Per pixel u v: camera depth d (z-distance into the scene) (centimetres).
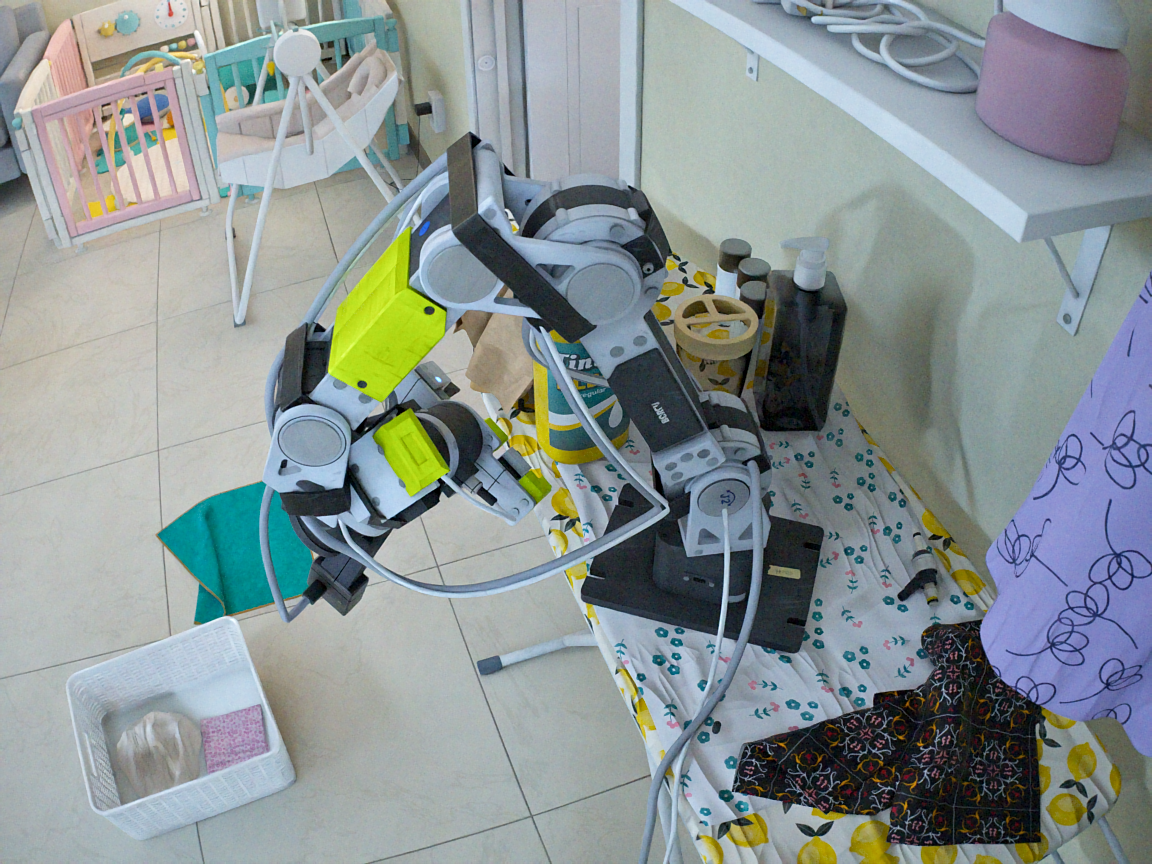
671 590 70.4
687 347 77.4
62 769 149.5
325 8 398.9
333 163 242.3
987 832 53.9
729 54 98.7
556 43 209.7
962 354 74.9
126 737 148.9
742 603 69.5
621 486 80.4
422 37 264.6
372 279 53.0
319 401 53.3
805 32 57.2
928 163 45.0
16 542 192.7
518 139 229.8
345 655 171.9
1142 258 51.5
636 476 58.9
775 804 57.8
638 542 74.4
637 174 134.2
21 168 312.8
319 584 68.2
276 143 218.8
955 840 53.7
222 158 229.4
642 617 70.0
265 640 174.3
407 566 188.2
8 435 221.3
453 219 45.9
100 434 220.5
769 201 100.7
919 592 70.3
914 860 53.4
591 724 160.1
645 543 74.3
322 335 57.0
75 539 193.7
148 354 244.9
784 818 56.9
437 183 50.7
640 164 133.2
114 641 172.9
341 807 147.7
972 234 69.1
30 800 143.5
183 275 274.9
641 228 48.2
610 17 208.1
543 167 232.9
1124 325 34.8
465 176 47.5
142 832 137.6
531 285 47.9
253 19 388.6
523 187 51.8
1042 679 40.0
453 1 215.7
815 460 81.9
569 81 217.8
